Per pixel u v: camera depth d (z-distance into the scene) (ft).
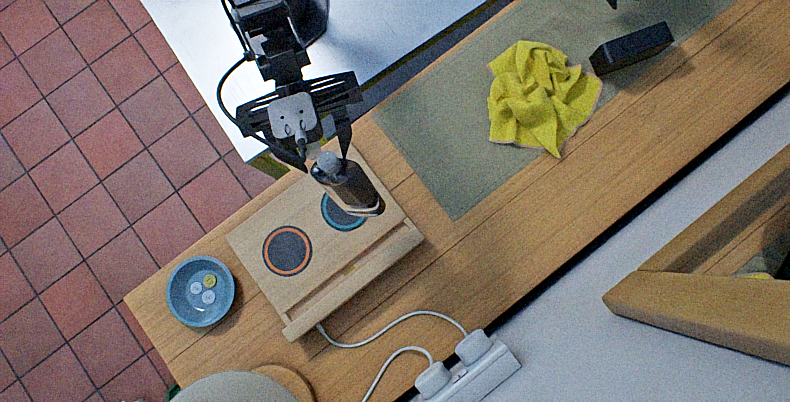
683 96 2.972
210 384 2.035
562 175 2.926
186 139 5.744
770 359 0.990
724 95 2.966
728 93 2.967
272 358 2.827
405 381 2.789
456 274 2.864
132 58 5.902
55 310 5.512
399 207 2.863
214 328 2.859
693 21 3.033
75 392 5.384
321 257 2.833
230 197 5.636
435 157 2.960
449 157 2.957
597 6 3.062
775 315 0.981
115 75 5.878
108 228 5.625
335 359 2.816
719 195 2.207
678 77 2.990
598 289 2.227
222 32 3.323
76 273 5.563
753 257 1.370
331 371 2.808
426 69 3.040
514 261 2.865
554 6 3.070
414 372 2.795
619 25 3.043
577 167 2.931
